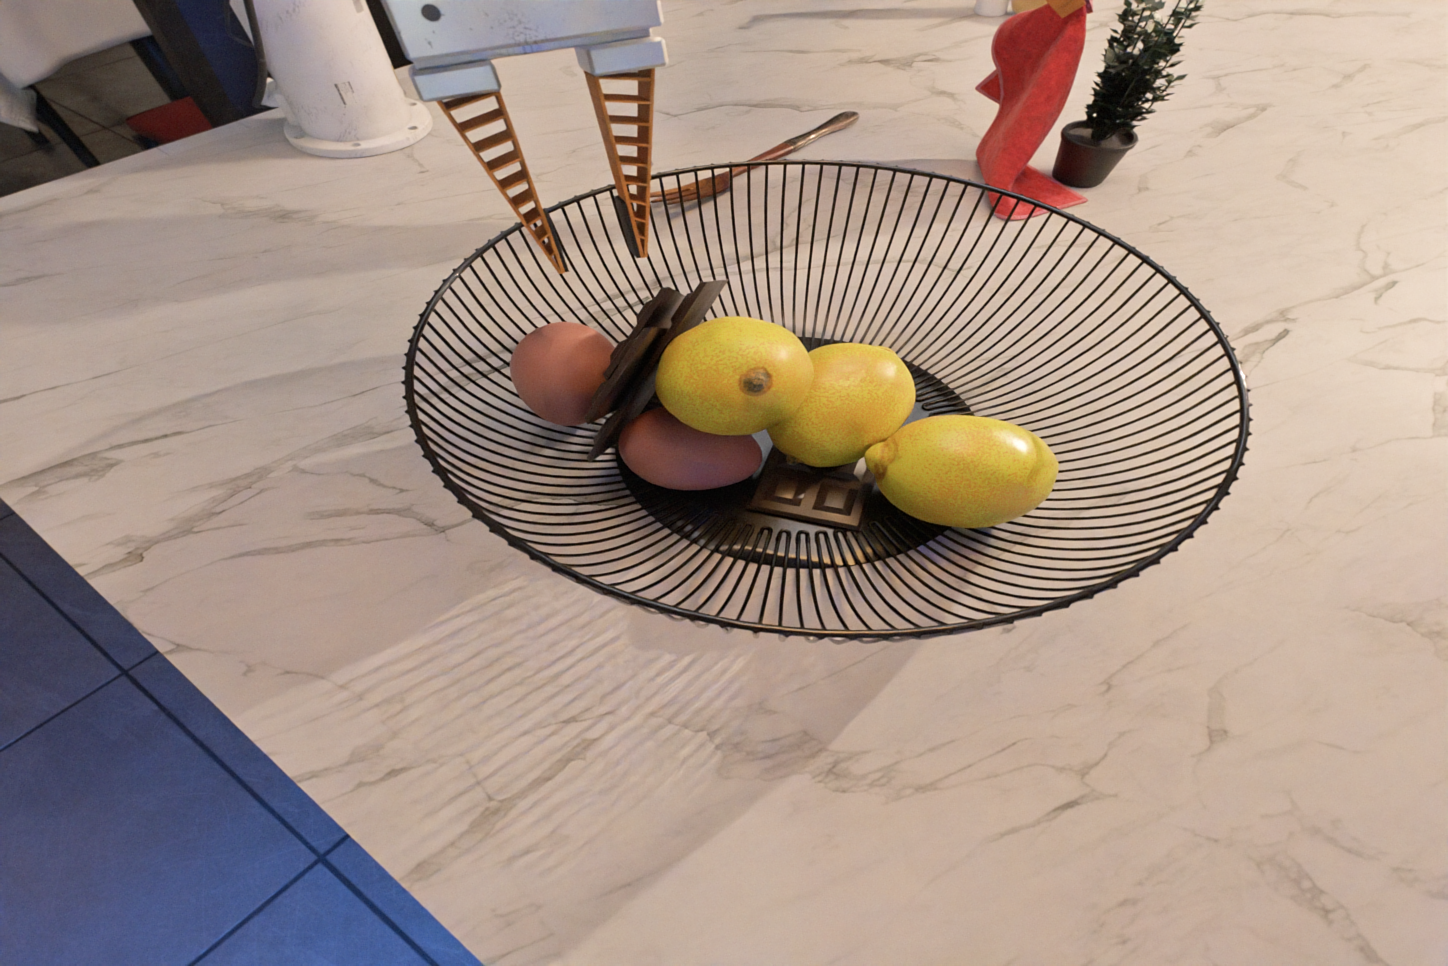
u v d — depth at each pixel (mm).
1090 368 508
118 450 454
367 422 470
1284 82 787
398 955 886
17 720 1057
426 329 526
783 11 893
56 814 979
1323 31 872
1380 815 330
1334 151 697
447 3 249
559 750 344
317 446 457
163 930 899
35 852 951
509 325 530
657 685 364
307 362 504
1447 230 617
